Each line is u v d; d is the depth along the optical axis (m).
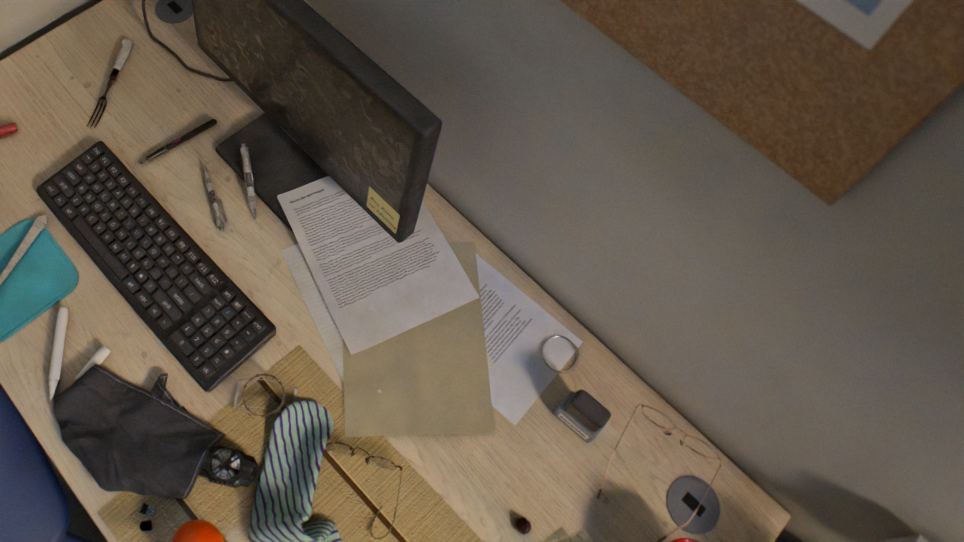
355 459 1.060
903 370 0.744
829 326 0.793
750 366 0.930
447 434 1.085
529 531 1.000
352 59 0.981
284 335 1.164
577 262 1.110
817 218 0.733
